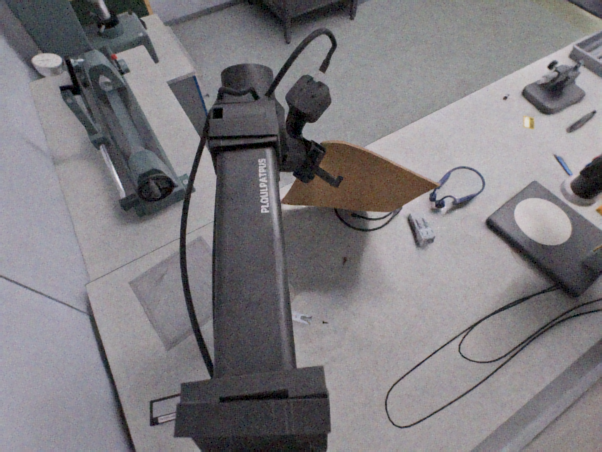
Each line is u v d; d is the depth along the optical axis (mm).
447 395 606
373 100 2231
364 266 727
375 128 2109
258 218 259
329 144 524
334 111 2182
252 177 279
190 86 1500
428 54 2464
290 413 189
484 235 763
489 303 687
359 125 2121
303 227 773
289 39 2497
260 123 296
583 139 902
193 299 691
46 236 705
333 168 617
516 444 503
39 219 714
